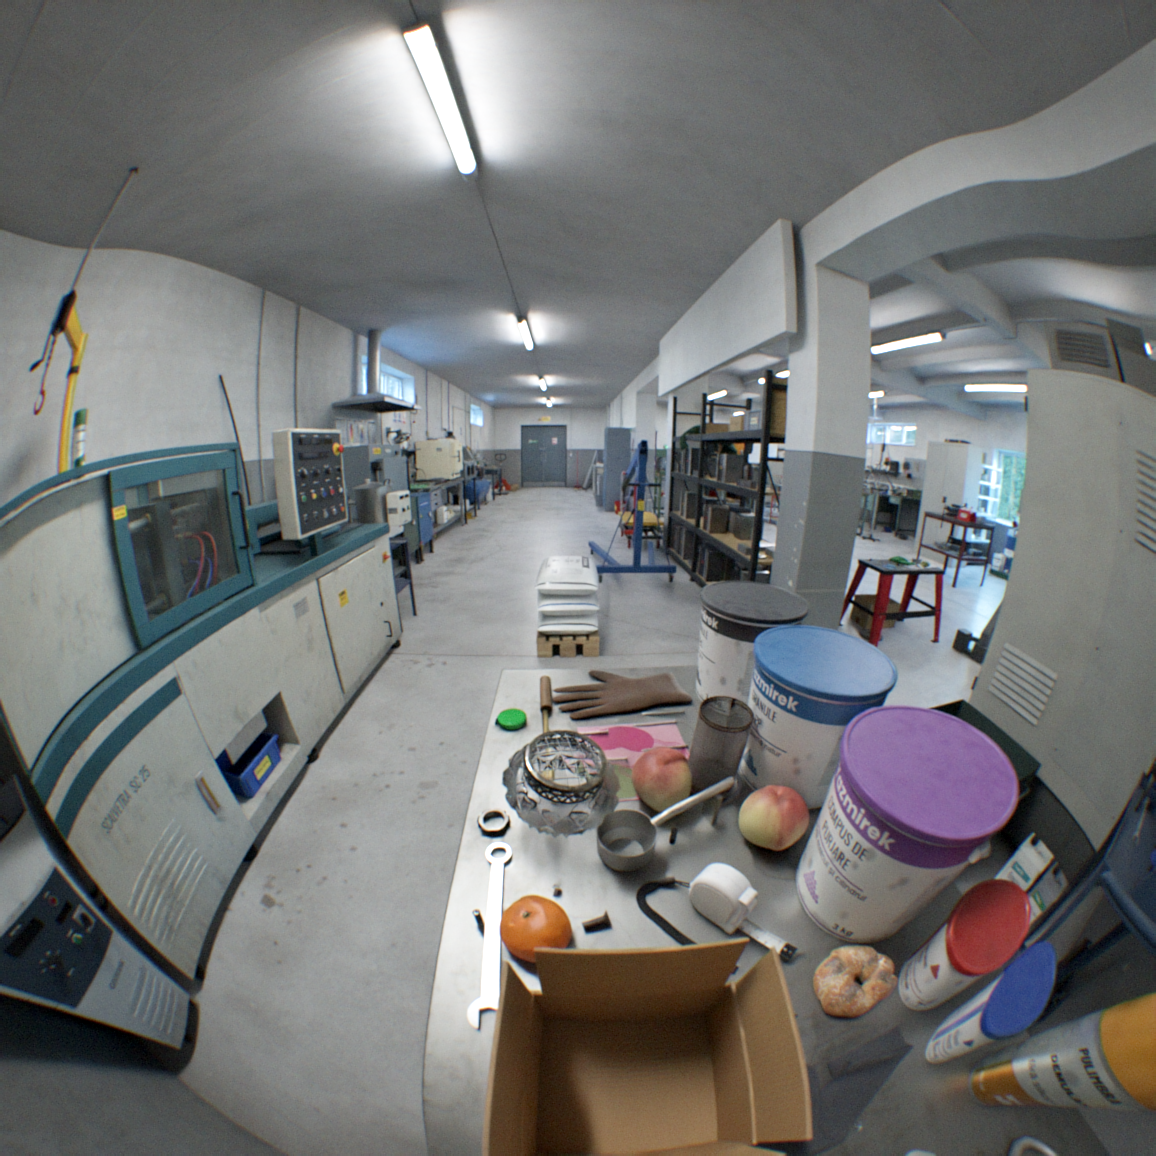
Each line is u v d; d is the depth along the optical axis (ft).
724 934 1.011
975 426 17.510
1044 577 2.999
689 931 1.038
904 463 24.382
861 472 6.853
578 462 45.344
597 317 12.773
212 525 3.625
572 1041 0.652
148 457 2.238
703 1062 0.544
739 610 2.096
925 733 1.033
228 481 3.509
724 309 8.754
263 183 2.890
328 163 3.202
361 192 4.359
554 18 1.013
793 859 1.276
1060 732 2.418
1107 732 1.536
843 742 1.050
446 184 4.736
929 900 0.726
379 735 5.755
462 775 5.135
